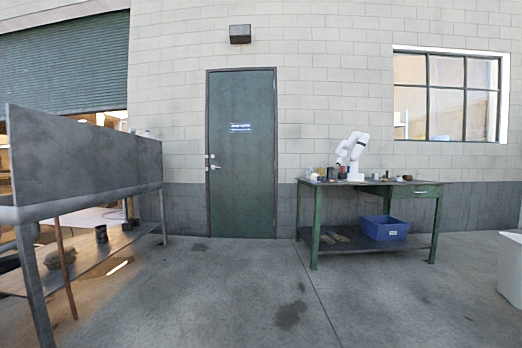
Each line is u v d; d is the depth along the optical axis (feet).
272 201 6.433
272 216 6.476
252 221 6.529
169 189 6.615
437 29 5.583
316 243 4.328
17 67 7.487
